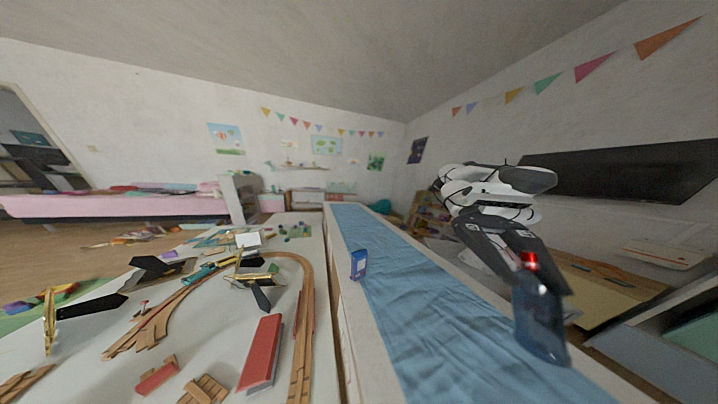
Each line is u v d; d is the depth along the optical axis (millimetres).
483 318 244
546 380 170
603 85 892
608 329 710
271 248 706
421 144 2445
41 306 748
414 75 1519
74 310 310
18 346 285
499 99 1398
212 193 1874
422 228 2233
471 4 886
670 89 724
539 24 969
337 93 1952
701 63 665
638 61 795
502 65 1318
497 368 178
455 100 1838
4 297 785
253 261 538
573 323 821
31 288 848
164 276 481
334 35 1143
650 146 721
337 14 992
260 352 258
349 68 1483
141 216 1634
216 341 315
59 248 1233
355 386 185
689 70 687
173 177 2249
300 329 341
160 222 1916
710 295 657
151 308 370
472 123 1644
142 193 1677
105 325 331
